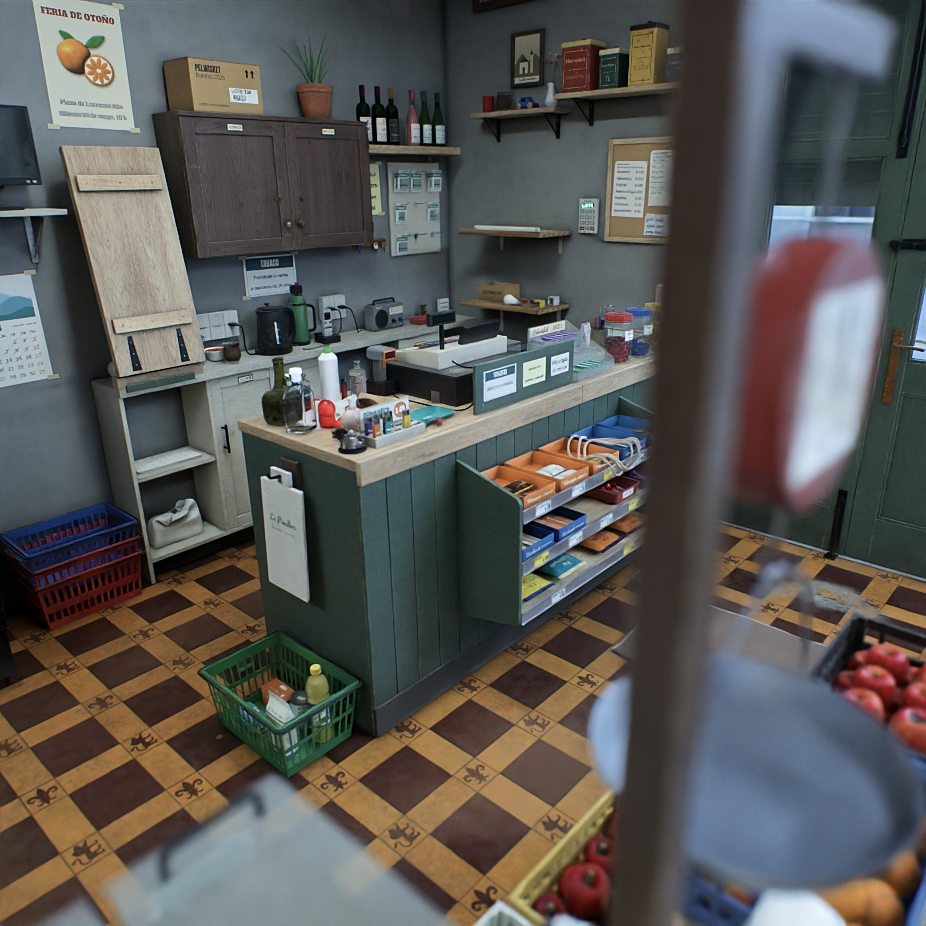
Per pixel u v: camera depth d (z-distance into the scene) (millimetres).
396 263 4357
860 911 973
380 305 4173
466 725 2474
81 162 2856
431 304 4643
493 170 4268
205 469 3580
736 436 502
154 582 3382
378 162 4096
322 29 3668
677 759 484
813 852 630
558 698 2597
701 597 451
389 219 4237
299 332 3810
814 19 398
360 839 2050
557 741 2399
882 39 483
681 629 449
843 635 1504
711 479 422
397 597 2349
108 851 2024
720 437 418
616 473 2679
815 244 501
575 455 2781
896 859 567
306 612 2513
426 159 4350
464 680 2698
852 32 442
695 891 1043
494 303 4241
